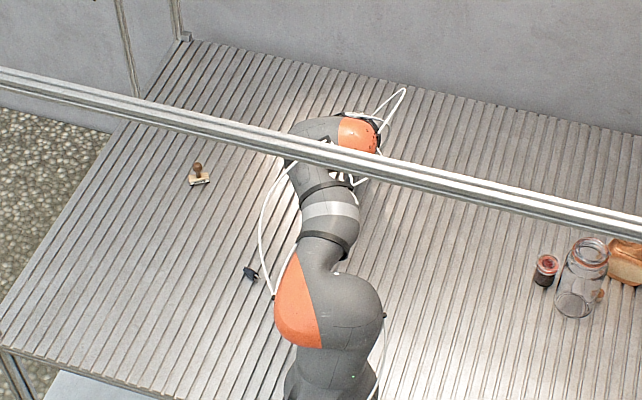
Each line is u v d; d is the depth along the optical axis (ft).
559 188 9.290
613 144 9.681
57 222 9.018
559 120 10.388
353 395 7.415
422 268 8.676
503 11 9.571
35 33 12.147
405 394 7.809
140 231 8.944
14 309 8.367
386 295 8.459
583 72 9.807
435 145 9.676
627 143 9.690
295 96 10.176
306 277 6.805
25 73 5.425
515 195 4.841
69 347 8.110
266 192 9.262
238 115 9.968
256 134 5.132
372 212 9.092
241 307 8.386
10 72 5.433
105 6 11.371
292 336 6.772
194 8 10.922
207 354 8.099
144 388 7.872
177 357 8.046
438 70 10.421
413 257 8.751
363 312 6.716
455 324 8.257
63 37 12.029
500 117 9.942
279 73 10.399
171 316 8.318
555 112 10.322
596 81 9.838
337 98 10.164
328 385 7.242
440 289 8.501
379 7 10.043
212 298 8.441
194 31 11.196
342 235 7.011
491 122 9.949
